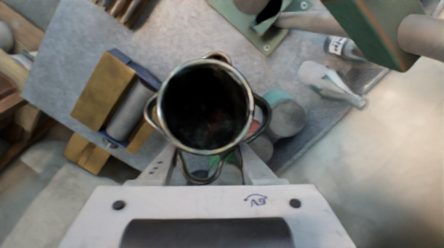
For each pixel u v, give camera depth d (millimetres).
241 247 78
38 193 883
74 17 420
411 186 279
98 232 95
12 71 787
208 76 217
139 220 89
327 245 91
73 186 1034
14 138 918
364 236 295
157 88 444
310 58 489
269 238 81
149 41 454
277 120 460
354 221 320
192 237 80
